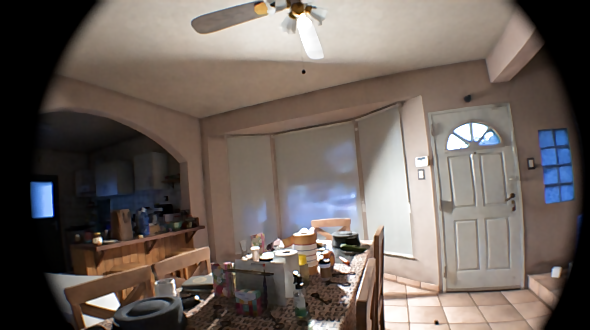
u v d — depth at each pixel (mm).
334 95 3014
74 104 2028
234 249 3702
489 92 2416
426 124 2649
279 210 3905
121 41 1673
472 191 2484
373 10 1681
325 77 2753
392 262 3100
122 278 1125
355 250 1785
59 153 4296
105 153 4677
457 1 1557
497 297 2230
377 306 1461
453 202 2555
